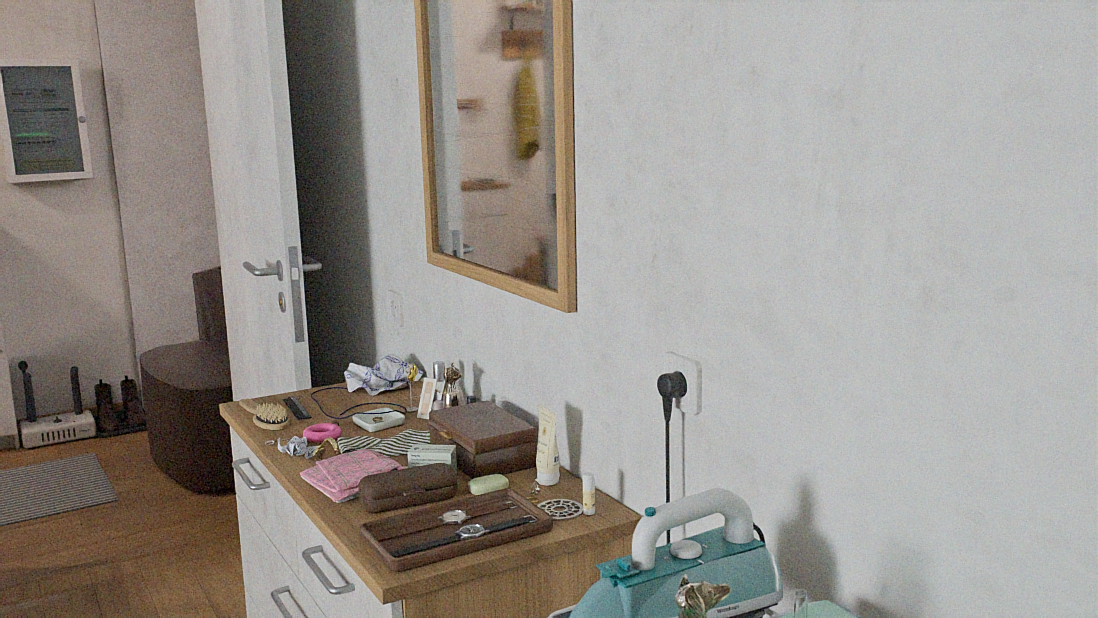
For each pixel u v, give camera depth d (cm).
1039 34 96.4
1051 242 97.9
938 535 114.2
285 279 245.7
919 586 117.6
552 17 168.7
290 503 190.4
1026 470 103.5
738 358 140.2
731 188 136.9
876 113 114.1
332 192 283.6
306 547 184.3
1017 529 105.3
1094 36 91.9
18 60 425.9
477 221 203.2
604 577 118.1
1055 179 96.8
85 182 455.2
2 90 425.0
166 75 461.7
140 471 409.0
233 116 275.3
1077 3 92.9
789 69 124.8
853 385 122.3
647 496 164.5
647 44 149.1
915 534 117.1
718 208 139.8
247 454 217.6
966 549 111.2
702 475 150.9
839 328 123.1
